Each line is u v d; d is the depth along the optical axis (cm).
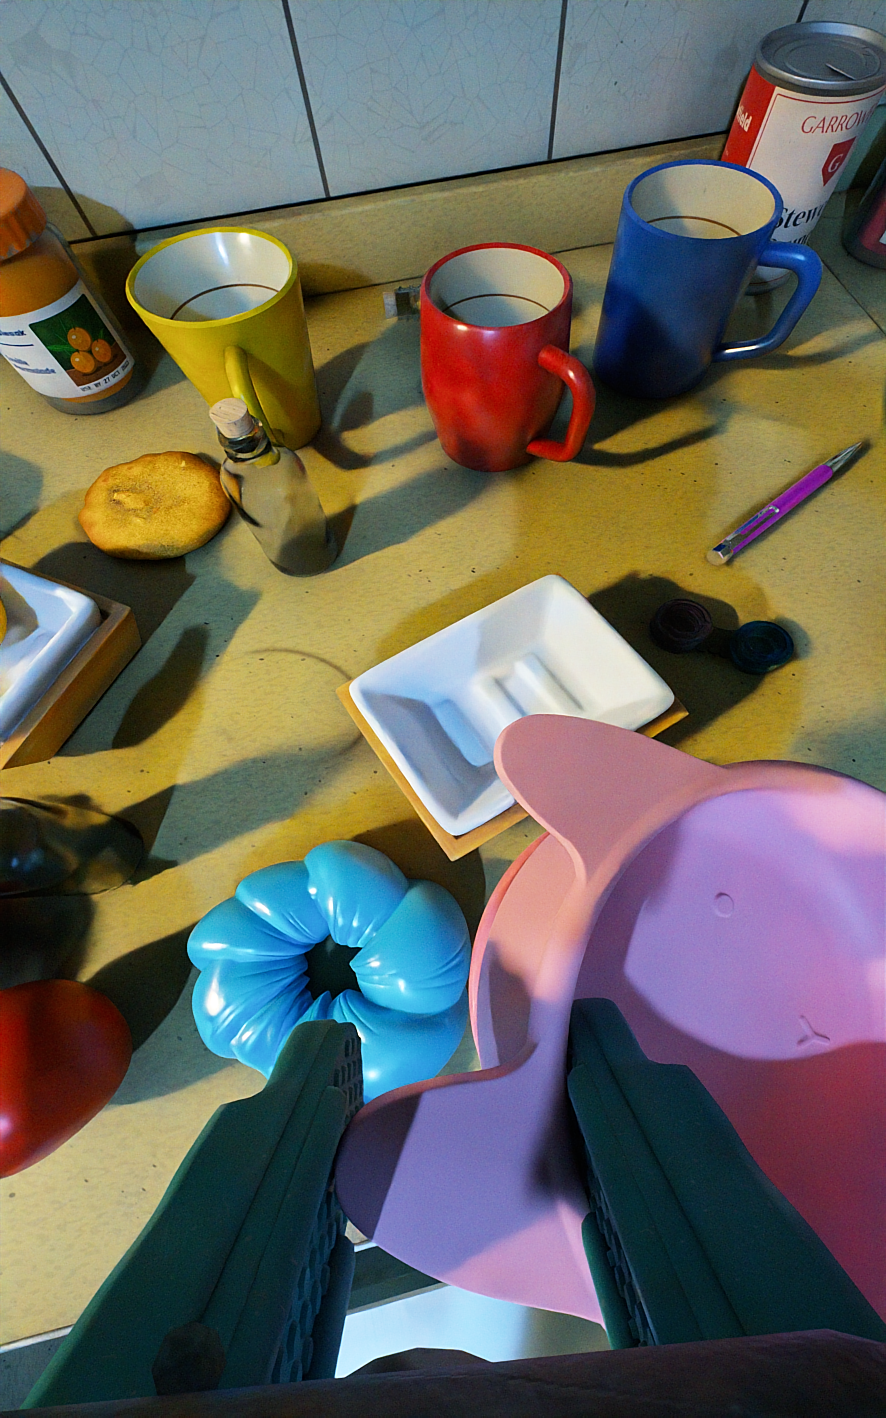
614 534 30.8
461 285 27.4
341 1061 8.6
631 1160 5.9
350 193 35.0
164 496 31.0
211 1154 6.3
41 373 32.2
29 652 26.1
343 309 38.6
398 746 21.4
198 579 30.4
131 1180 20.4
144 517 30.5
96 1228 19.9
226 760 26.4
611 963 12.3
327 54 29.1
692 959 12.8
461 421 28.4
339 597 29.7
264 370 27.5
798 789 11.5
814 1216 11.6
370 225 35.8
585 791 9.7
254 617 29.4
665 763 10.3
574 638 24.4
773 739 26.1
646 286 28.3
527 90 32.3
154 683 28.1
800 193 32.4
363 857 21.7
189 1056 21.9
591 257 40.0
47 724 24.4
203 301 29.3
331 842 22.6
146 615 29.6
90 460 34.0
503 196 36.0
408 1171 7.3
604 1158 6.0
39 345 30.6
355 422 34.5
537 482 32.3
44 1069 17.3
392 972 19.4
